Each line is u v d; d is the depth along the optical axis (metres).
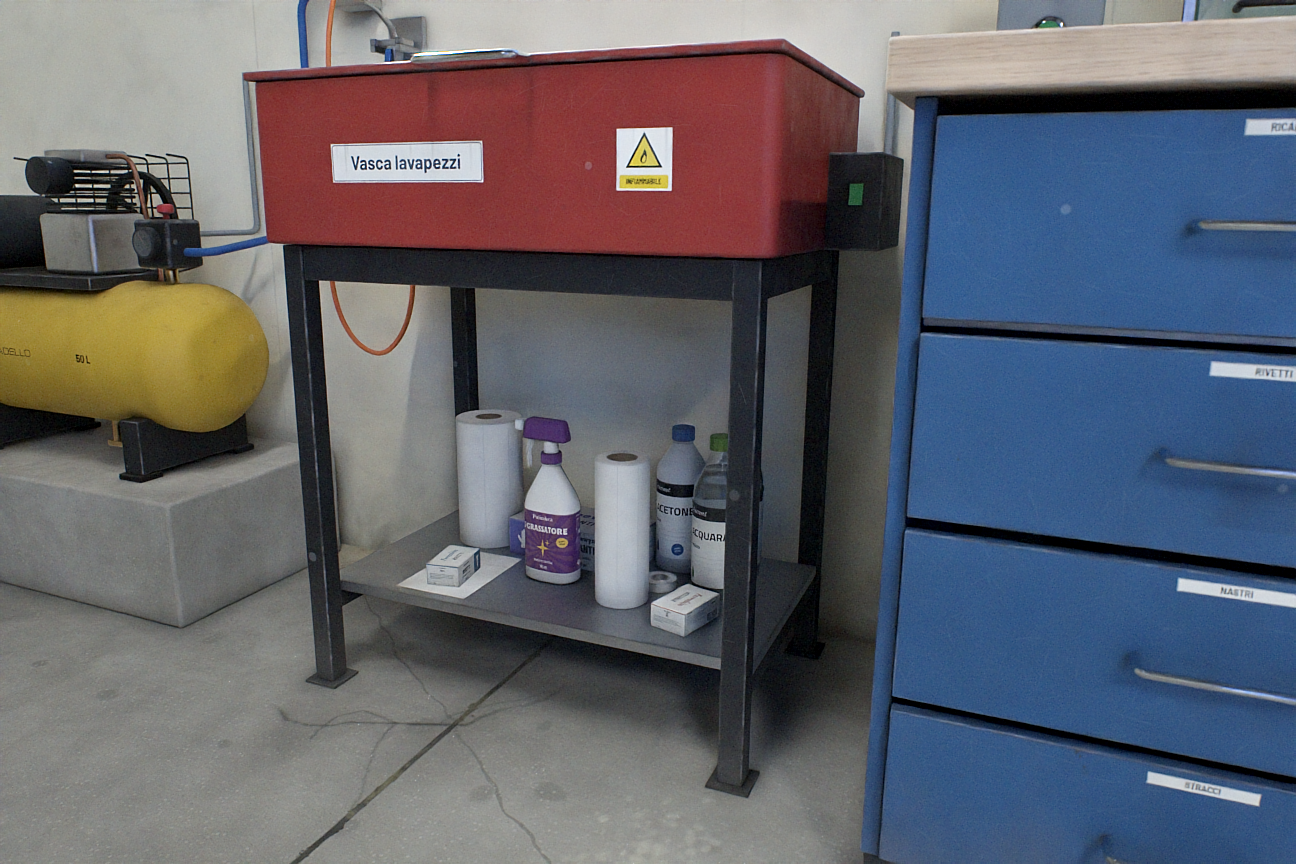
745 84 1.009
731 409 1.116
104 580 1.724
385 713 1.401
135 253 1.837
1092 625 0.832
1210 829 0.828
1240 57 0.684
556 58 1.083
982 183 0.792
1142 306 0.764
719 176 1.042
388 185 1.219
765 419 1.634
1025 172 0.777
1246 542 0.769
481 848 1.109
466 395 1.766
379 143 1.211
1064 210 0.772
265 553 1.838
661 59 1.041
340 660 1.494
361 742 1.325
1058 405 0.805
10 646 1.594
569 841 1.123
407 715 1.396
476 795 1.209
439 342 1.874
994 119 0.778
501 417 1.617
